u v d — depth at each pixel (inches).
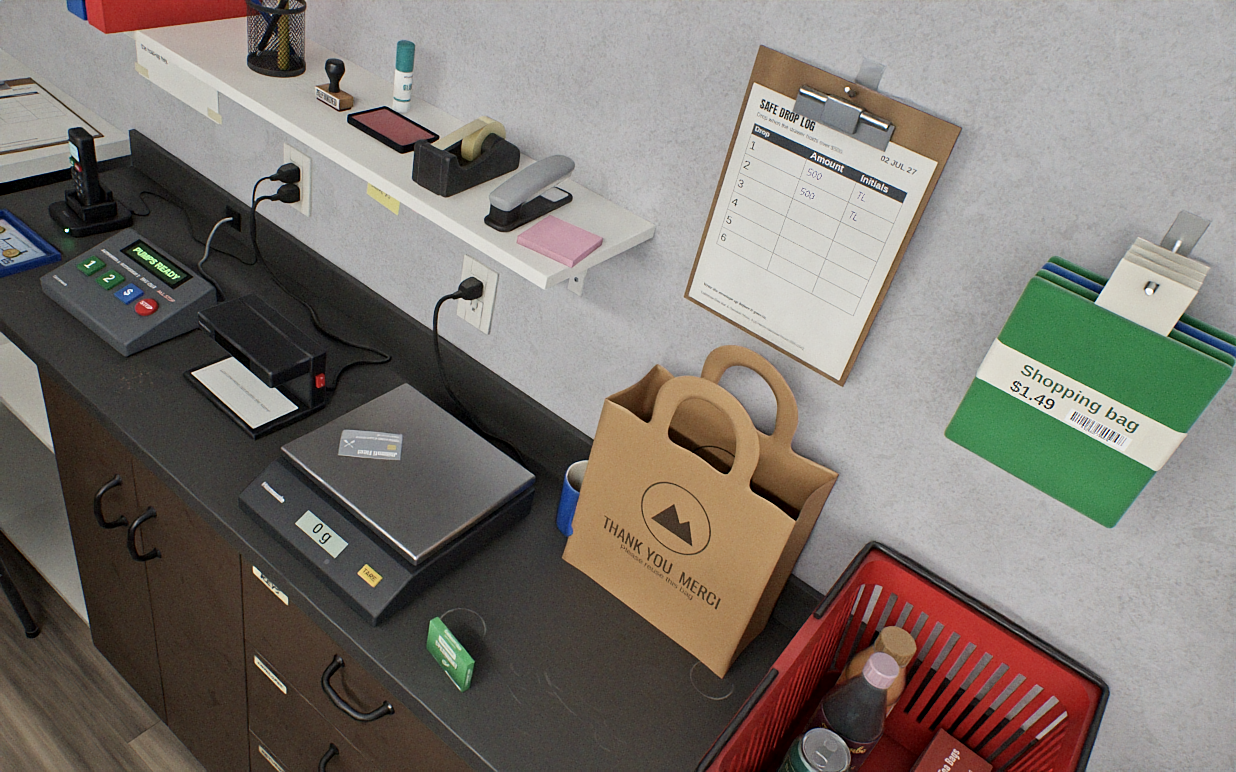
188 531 54.64
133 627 68.55
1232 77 30.74
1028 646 41.67
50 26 78.33
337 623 46.23
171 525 55.95
